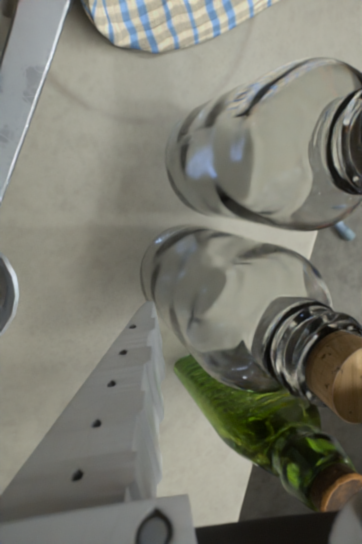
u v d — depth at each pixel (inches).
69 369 6.30
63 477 2.51
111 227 6.03
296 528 1.99
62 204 5.74
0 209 5.51
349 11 6.51
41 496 2.42
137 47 5.49
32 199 5.61
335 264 51.24
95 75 5.53
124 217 6.06
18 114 4.79
